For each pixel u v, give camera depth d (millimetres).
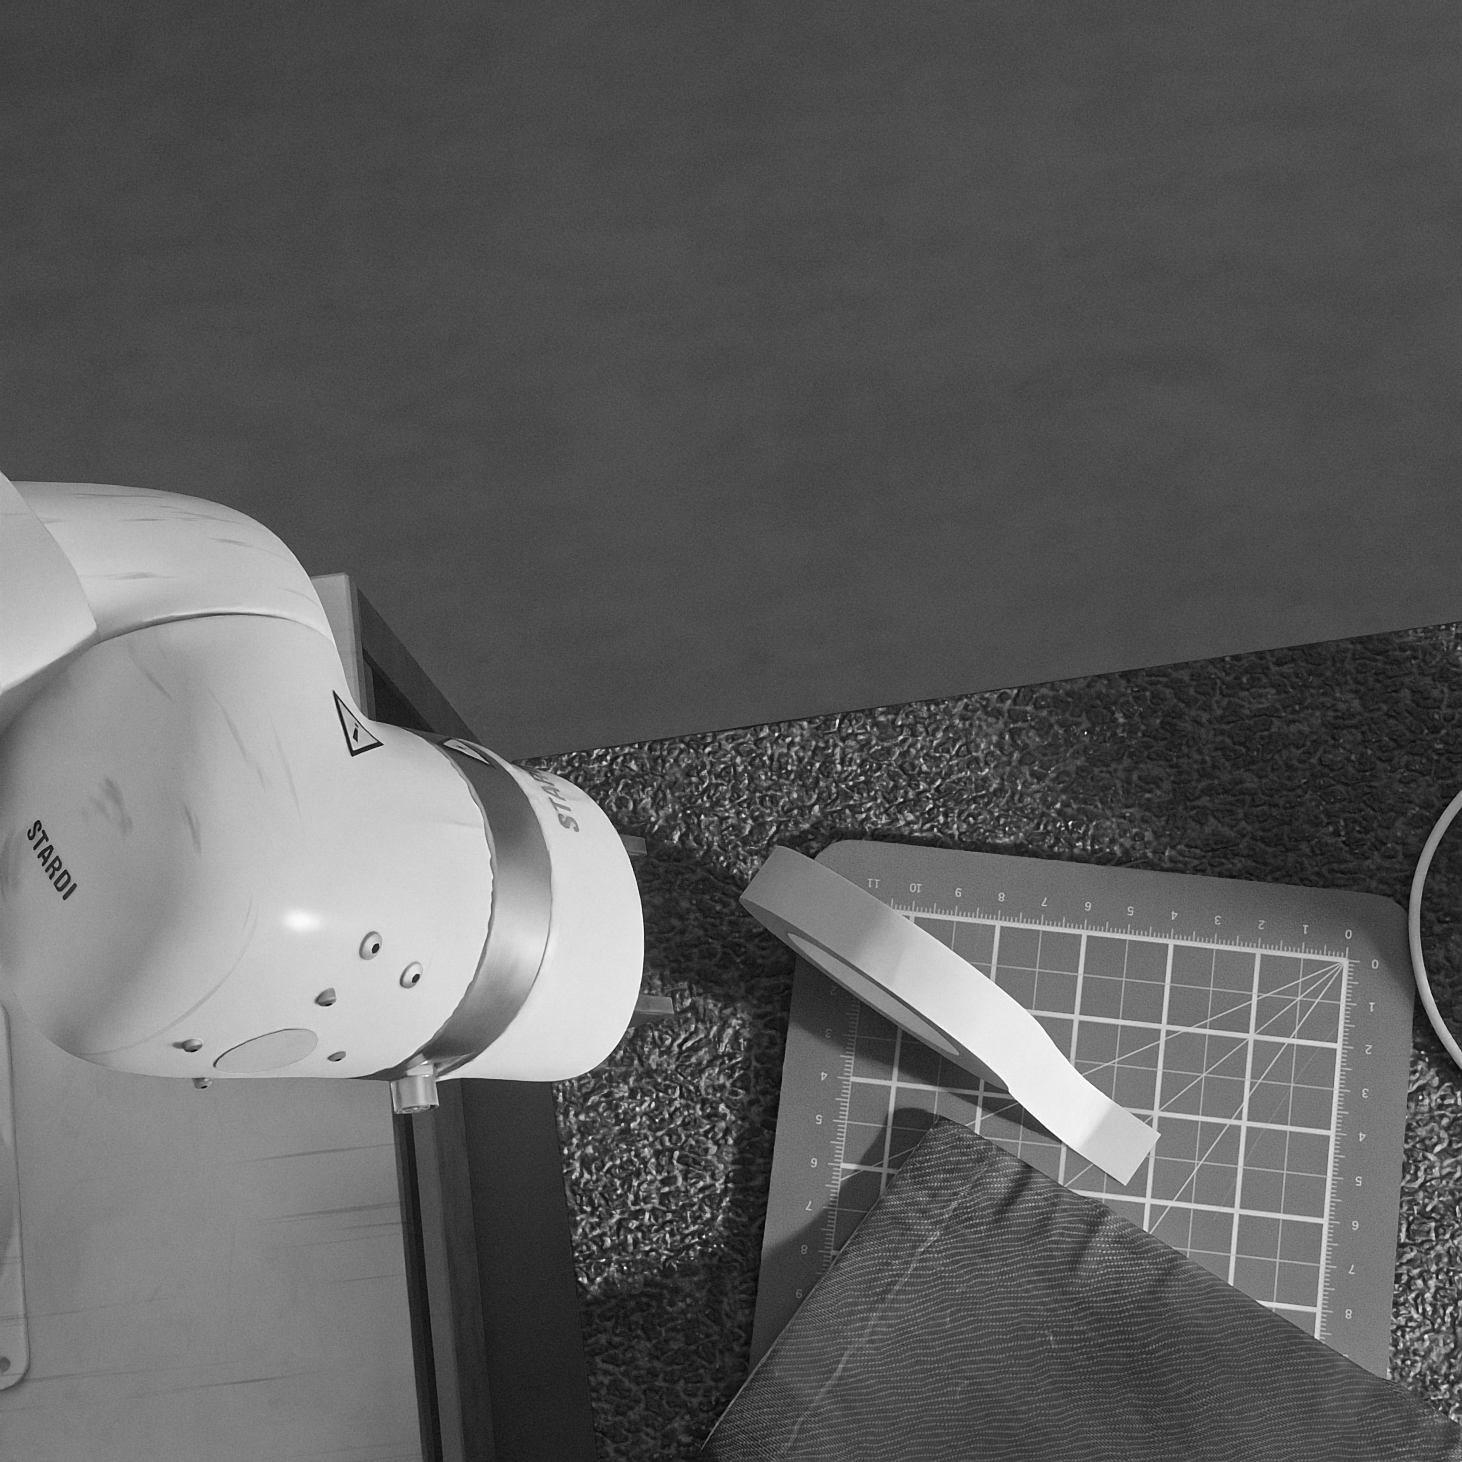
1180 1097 853
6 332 1897
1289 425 1824
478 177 1897
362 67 1918
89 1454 953
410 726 1147
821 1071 862
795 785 883
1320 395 1827
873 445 1840
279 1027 574
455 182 1897
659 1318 853
